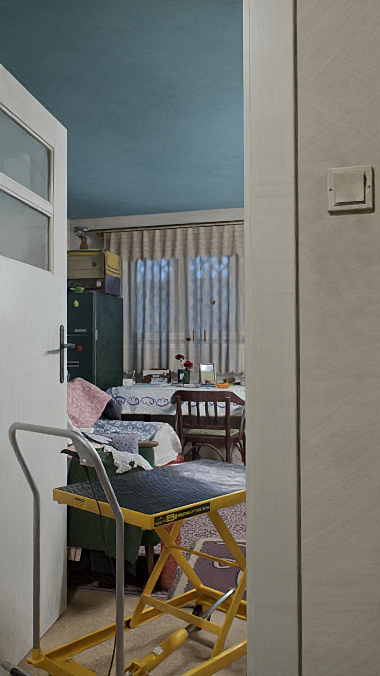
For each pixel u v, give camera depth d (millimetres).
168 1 2215
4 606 1908
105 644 2149
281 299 1099
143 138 3631
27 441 2084
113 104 3132
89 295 4902
